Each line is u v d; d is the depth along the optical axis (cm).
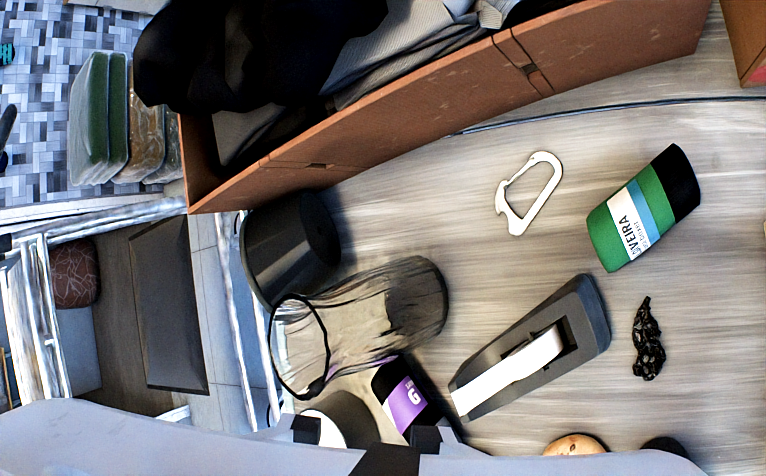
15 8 115.3
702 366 35.7
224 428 184.2
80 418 9.8
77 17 145.3
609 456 11.3
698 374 35.9
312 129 36.3
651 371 37.8
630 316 39.6
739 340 33.1
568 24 25.8
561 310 38.2
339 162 47.0
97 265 245.6
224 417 183.1
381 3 30.8
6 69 116.6
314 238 51.4
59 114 142.8
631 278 39.2
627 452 11.7
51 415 9.2
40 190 136.7
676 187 32.0
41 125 135.3
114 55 134.7
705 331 35.3
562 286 40.7
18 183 127.2
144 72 37.1
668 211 33.0
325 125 35.6
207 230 175.5
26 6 120.3
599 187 40.1
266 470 9.6
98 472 7.8
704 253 34.7
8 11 112.3
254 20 31.8
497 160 45.5
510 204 45.3
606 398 41.7
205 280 179.5
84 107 130.5
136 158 146.7
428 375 52.6
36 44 128.3
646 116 36.4
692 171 31.3
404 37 33.0
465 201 47.9
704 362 35.5
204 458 9.6
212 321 179.7
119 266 228.0
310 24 29.1
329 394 61.1
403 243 52.5
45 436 8.2
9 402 189.0
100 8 155.6
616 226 35.6
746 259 32.0
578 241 41.9
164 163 161.9
